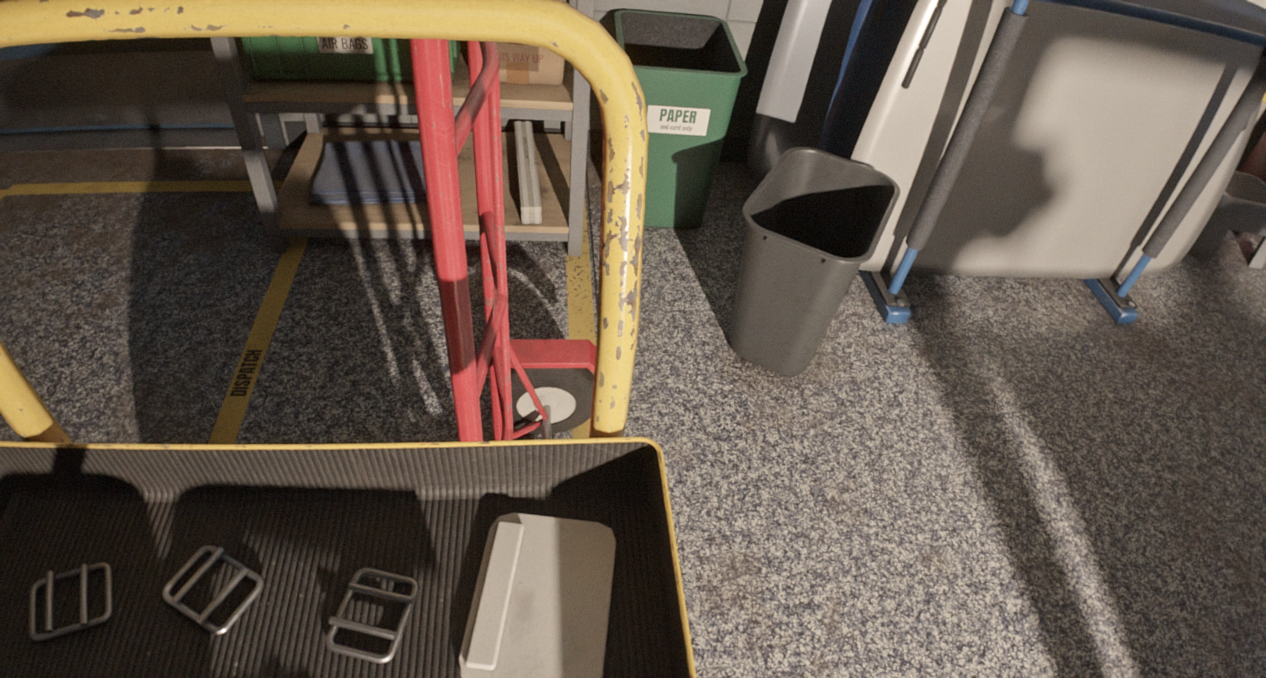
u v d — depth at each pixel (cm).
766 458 137.5
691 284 173.3
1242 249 224.0
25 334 135.8
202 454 36.6
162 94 188.4
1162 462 148.4
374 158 177.8
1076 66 144.5
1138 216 174.2
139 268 154.5
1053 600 121.3
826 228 161.2
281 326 147.2
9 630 31.4
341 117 192.3
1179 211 162.6
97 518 36.9
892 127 150.3
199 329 143.6
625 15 178.1
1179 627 119.0
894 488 135.9
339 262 164.0
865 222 155.2
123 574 34.9
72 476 36.7
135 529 36.9
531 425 126.0
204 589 35.2
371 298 156.6
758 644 110.6
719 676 106.3
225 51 128.2
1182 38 143.1
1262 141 222.2
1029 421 153.0
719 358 155.9
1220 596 124.4
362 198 165.5
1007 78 144.7
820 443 141.8
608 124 31.7
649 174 175.8
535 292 164.4
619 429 40.8
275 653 33.5
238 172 185.6
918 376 159.3
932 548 127.0
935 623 116.2
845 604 117.2
